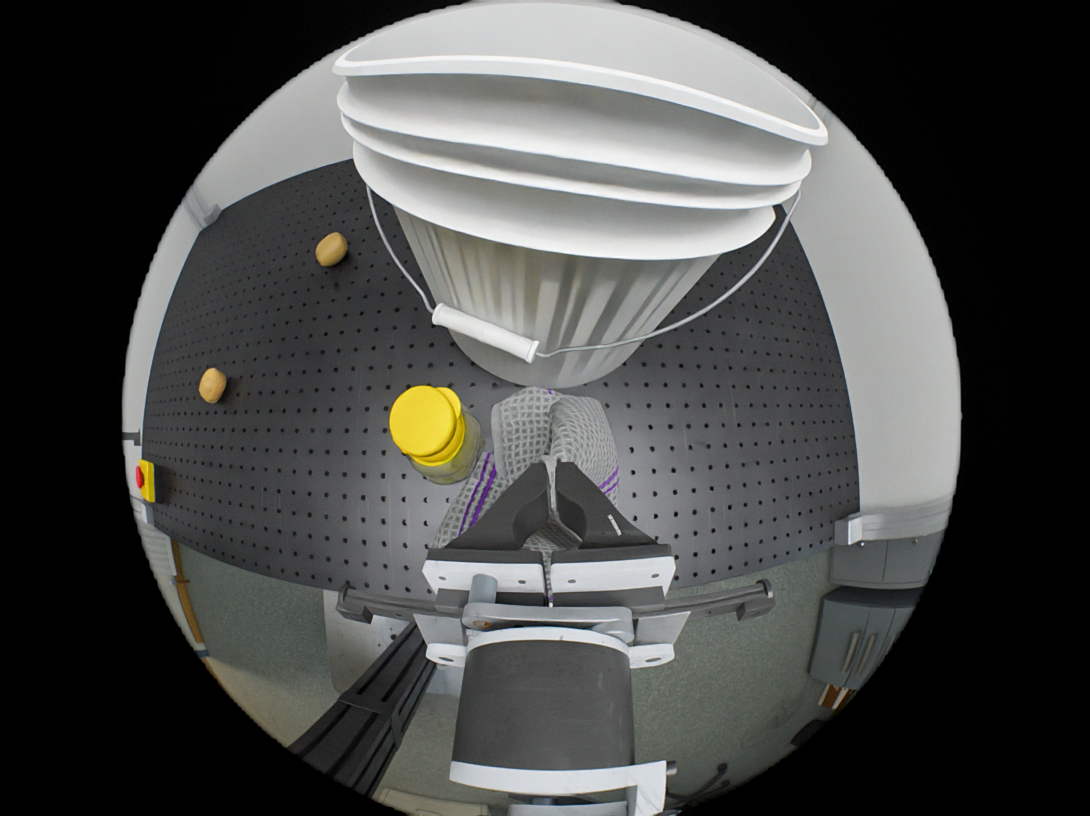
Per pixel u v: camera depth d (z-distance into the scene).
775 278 0.485
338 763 0.129
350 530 0.361
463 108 0.088
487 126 0.095
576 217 0.138
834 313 0.466
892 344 0.333
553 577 0.115
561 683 0.077
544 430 0.379
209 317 0.405
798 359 0.453
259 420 0.379
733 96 0.175
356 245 0.444
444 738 0.865
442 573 0.118
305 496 0.364
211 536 0.333
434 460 0.263
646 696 0.952
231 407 0.378
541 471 0.178
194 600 0.837
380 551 0.359
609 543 0.134
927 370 0.255
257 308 0.413
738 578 1.067
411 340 0.416
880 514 0.328
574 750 0.060
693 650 1.000
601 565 0.115
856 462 0.424
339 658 0.525
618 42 0.188
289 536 0.351
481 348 0.342
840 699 0.702
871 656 0.547
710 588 1.056
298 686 0.843
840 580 0.996
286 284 0.424
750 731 0.892
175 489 0.340
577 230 0.146
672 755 0.874
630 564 0.114
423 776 0.789
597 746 0.062
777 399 0.434
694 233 0.151
